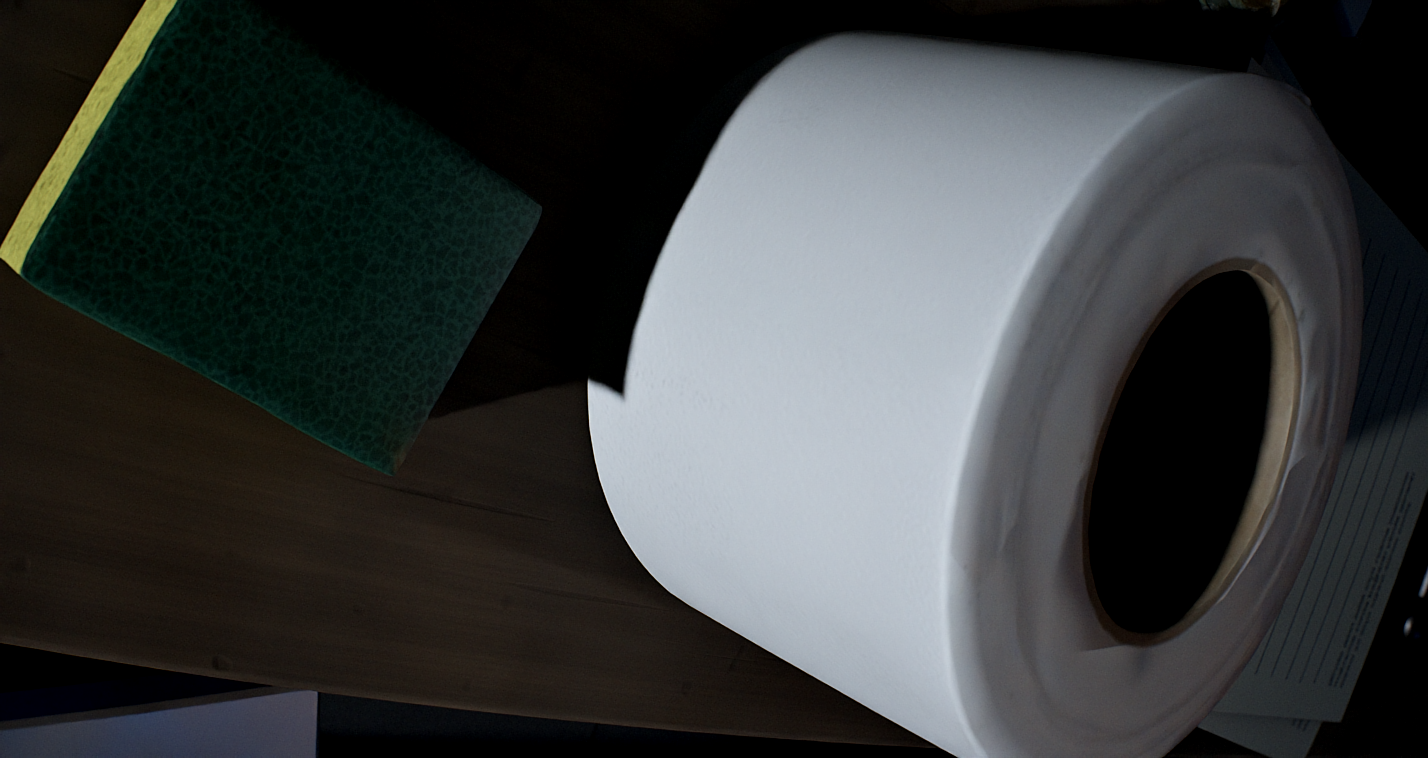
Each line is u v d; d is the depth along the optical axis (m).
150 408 0.234
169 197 0.204
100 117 0.201
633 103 0.287
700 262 0.270
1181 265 0.244
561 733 1.497
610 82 0.282
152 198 0.203
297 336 0.225
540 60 0.270
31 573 0.226
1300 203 0.271
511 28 0.264
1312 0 0.400
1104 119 0.230
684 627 0.335
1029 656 0.243
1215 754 0.568
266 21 0.208
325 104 0.218
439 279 0.241
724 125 0.286
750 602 0.278
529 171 0.275
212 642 0.253
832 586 0.248
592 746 1.532
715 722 0.351
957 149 0.242
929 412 0.222
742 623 0.293
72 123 0.211
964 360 0.219
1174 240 0.240
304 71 0.214
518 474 0.292
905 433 0.226
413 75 0.253
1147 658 0.273
